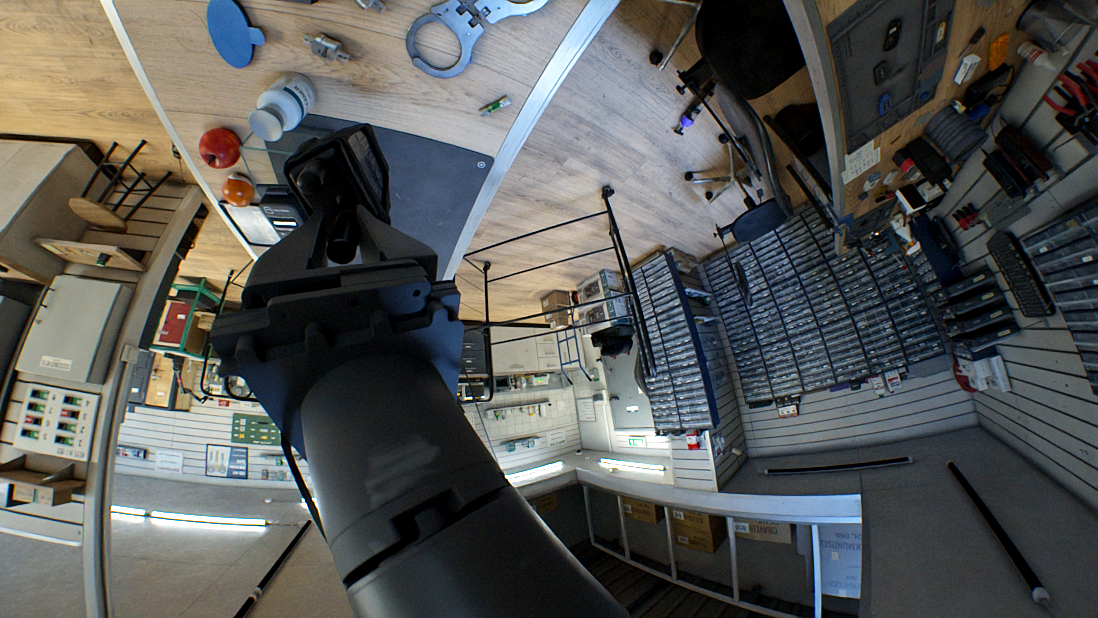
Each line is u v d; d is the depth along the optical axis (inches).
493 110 13.56
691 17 23.07
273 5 4.83
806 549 38.21
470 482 2.04
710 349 93.63
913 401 36.45
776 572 53.96
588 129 47.39
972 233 15.76
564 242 87.17
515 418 159.27
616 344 97.78
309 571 30.89
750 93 22.33
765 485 55.83
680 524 78.95
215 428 64.69
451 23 8.50
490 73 11.69
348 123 12.05
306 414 2.15
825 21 6.93
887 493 24.97
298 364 2.10
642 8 25.47
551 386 183.27
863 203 25.13
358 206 4.68
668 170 59.74
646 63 34.23
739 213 79.75
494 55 10.74
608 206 61.58
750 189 67.37
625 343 98.50
